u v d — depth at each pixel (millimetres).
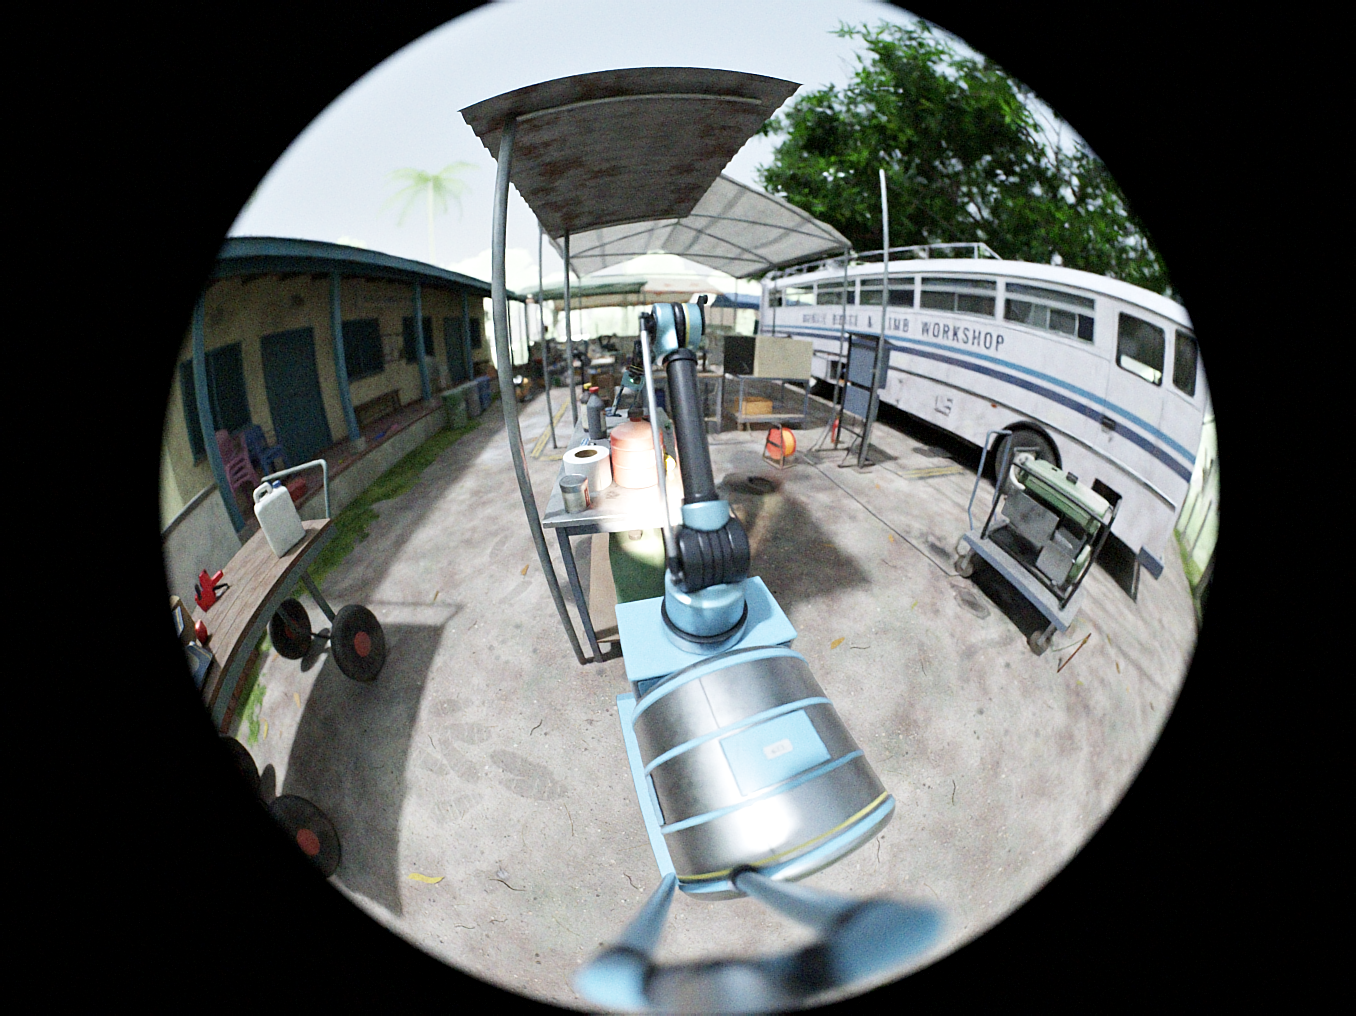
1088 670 629
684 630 639
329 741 470
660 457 546
